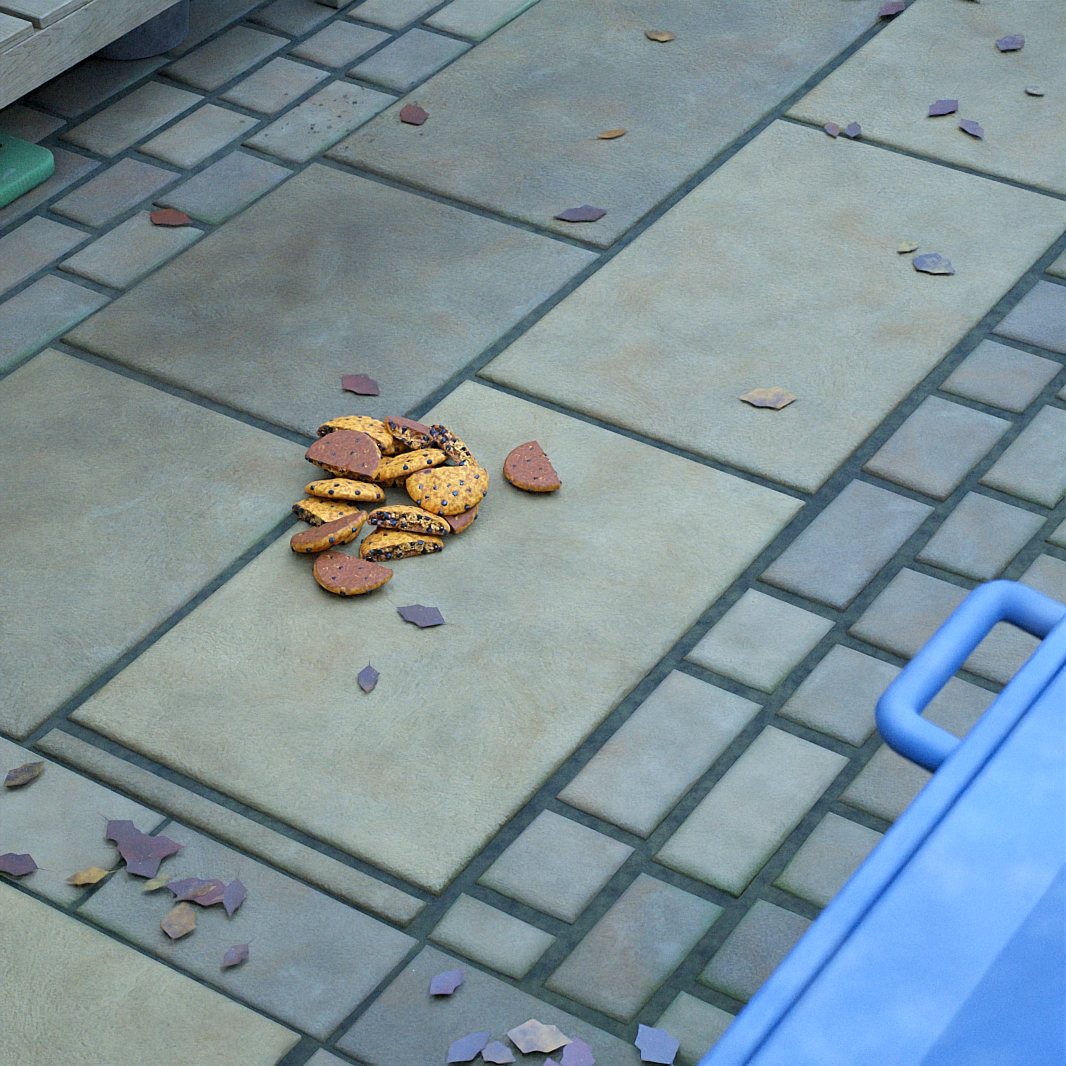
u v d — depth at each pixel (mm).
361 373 3036
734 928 2320
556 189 3361
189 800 2464
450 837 2413
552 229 3290
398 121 3521
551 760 2493
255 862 2402
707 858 2383
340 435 2847
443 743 2517
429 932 2330
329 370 3043
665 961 2286
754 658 2609
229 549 2775
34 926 2340
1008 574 2714
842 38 3677
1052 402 2962
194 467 2897
